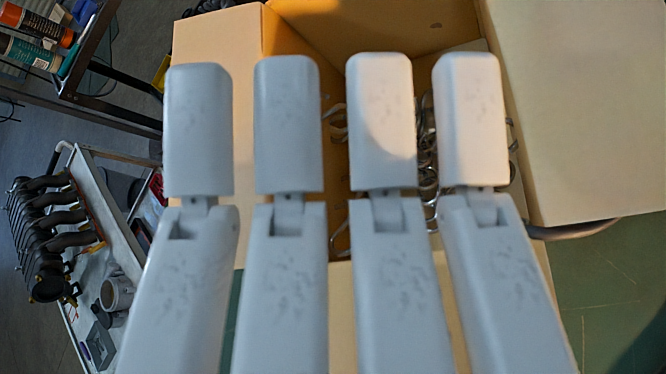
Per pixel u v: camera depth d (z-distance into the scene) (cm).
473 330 5.7
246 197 22.1
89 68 138.5
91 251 93.4
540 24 15.1
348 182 33.5
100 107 105.8
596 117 13.3
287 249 6.3
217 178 6.9
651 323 23.5
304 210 7.0
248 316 5.5
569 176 13.9
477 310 5.6
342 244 30.0
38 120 319.7
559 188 14.1
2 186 359.2
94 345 96.5
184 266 6.0
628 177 12.4
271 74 6.9
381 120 6.9
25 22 82.9
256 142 7.0
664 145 11.5
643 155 12.0
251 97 23.5
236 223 7.5
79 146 119.6
